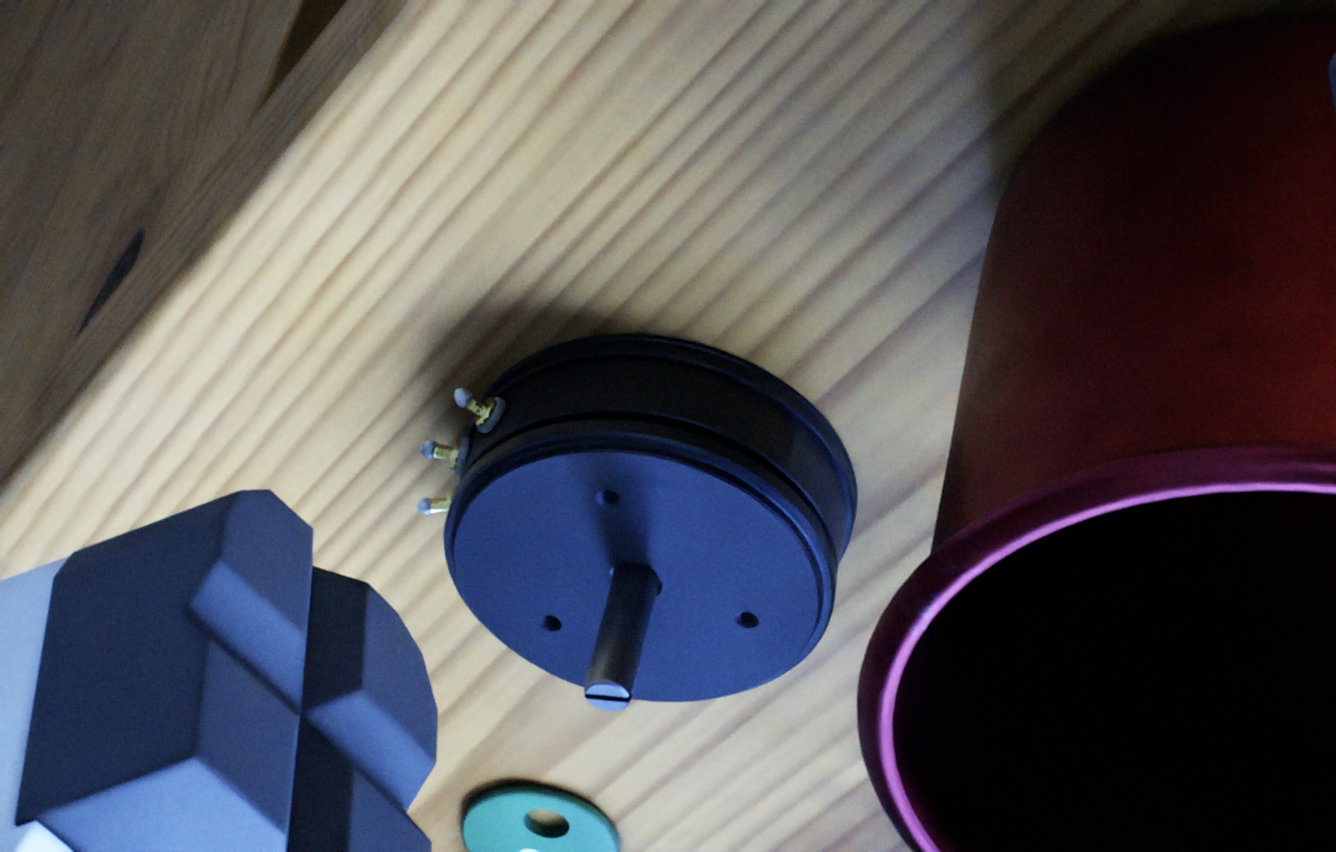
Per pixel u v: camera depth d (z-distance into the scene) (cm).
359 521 47.1
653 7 39.7
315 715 15.6
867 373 43.4
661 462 42.4
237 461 46.6
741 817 50.3
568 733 49.6
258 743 14.8
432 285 43.6
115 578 15.3
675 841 51.0
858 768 49.0
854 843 50.3
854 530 45.5
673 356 43.3
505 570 44.4
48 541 48.5
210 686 14.6
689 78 40.4
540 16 40.1
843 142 40.7
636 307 43.2
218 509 15.3
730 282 42.6
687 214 42.0
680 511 43.0
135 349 45.4
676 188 41.7
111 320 46.9
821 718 48.4
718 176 41.4
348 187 42.6
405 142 41.9
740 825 50.4
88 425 46.6
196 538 15.2
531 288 43.3
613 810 50.7
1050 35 39.0
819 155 40.9
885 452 44.3
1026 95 39.7
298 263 43.7
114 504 47.7
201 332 44.9
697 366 43.3
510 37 40.4
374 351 44.6
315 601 16.0
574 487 43.0
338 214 43.0
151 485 47.3
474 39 40.5
